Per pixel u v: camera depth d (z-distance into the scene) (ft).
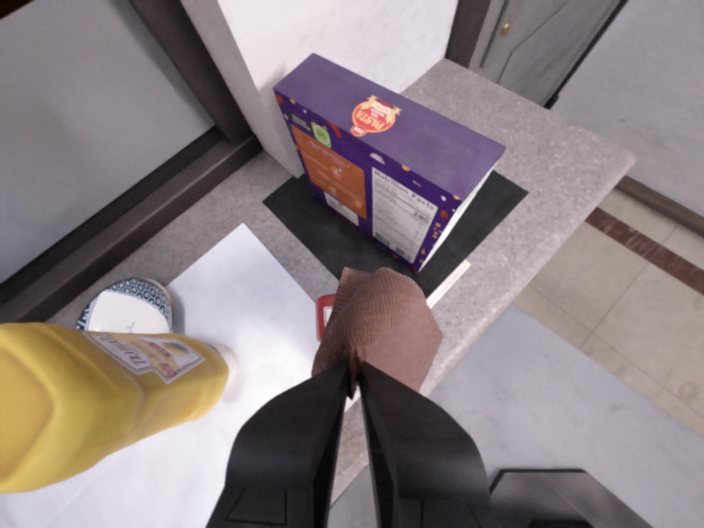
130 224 0.866
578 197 0.799
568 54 2.636
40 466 0.281
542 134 0.892
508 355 1.068
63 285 0.823
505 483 0.909
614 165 0.822
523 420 0.988
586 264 3.818
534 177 0.840
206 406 0.552
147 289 0.815
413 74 1.009
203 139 0.990
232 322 0.790
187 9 0.597
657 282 3.625
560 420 0.975
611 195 4.132
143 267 0.897
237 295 0.818
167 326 0.773
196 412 0.531
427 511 0.172
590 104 3.703
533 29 1.563
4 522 0.677
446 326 0.717
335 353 0.422
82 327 0.783
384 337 0.427
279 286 0.812
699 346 3.315
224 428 0.692
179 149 0.957
